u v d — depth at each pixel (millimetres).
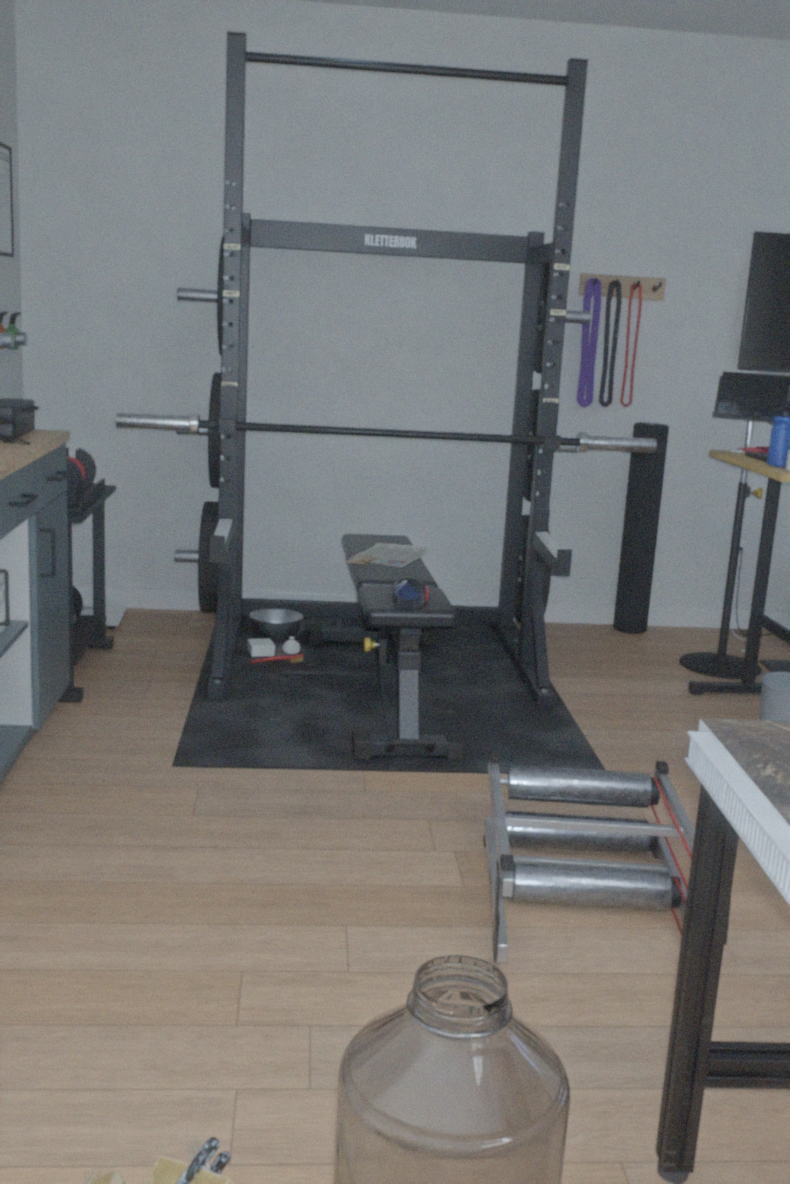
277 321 4718
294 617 4628
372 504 4931
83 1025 2124
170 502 4863
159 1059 2042
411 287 4726
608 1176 1824
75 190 4539
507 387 4855
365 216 4646
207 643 4503
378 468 4895
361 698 3951
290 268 4672
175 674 4114
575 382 4871
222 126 4524
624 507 5019
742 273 4815
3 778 3150
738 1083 1777
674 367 4888
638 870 2628
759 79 4635
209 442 4311
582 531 5030
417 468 4908
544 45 4543
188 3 4410
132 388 4738
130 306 4660
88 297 4639
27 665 3201
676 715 3986
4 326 4383
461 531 4989
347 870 2762
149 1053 2056
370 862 2808
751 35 4570
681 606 5148
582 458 4952
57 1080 1973
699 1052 1761
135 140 4512
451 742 3438
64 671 3570
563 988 2328
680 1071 1768
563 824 2629
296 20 4453
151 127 4505
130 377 4727
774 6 4140
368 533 4960
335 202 4624
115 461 4804
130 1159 1802
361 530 4954
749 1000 2323
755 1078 1777
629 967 2417
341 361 4776
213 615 4903
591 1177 1820
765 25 4407
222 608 4015
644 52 4577
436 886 2710
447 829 3010
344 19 4465
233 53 3706
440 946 2456
